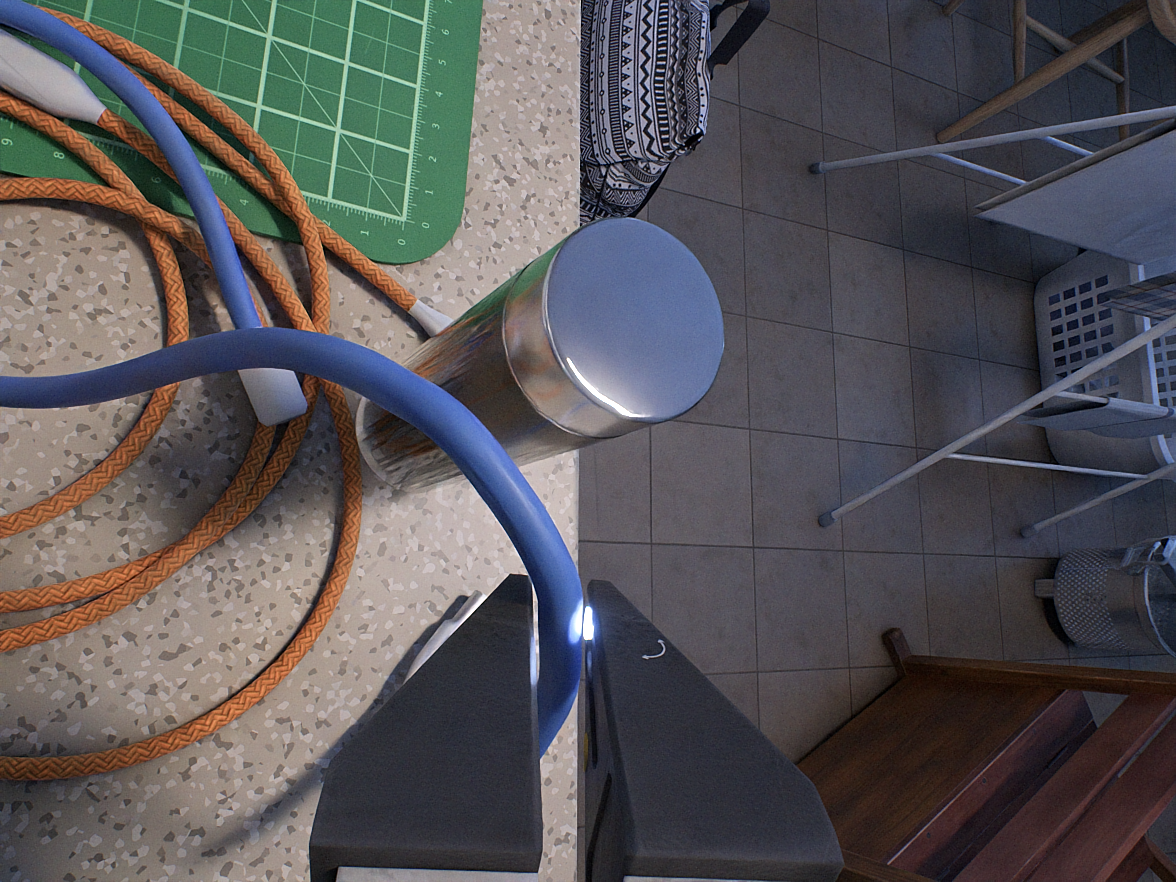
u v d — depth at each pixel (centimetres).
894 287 177.4
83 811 24.2
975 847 118.9
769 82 170.1
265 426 27.4
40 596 24.0
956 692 145.8
